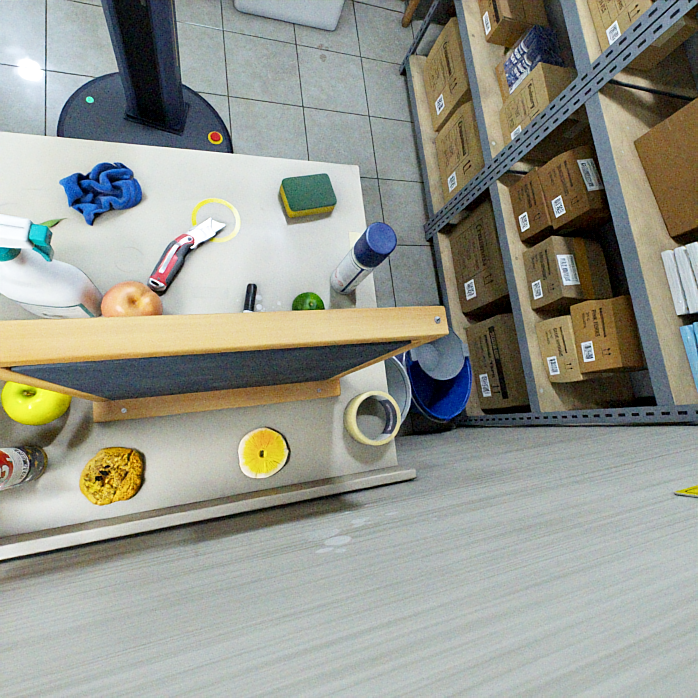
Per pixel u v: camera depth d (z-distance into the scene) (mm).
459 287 1838
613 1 1091
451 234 1873
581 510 416
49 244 412
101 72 1616
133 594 343
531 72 1394
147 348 298
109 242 667
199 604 306
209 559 410
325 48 1999
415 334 373
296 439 704
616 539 330
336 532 444
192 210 723
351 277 706
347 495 639
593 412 1162
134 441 624
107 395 532
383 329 364
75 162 674
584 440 914
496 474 656
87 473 588
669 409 969
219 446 662
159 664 233
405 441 1458
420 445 1255
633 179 1073
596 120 1105
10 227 391
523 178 1427
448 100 1861
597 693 170
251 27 1884
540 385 1372
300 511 570
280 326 333
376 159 1969
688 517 358
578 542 333
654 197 1088
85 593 359
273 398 685
